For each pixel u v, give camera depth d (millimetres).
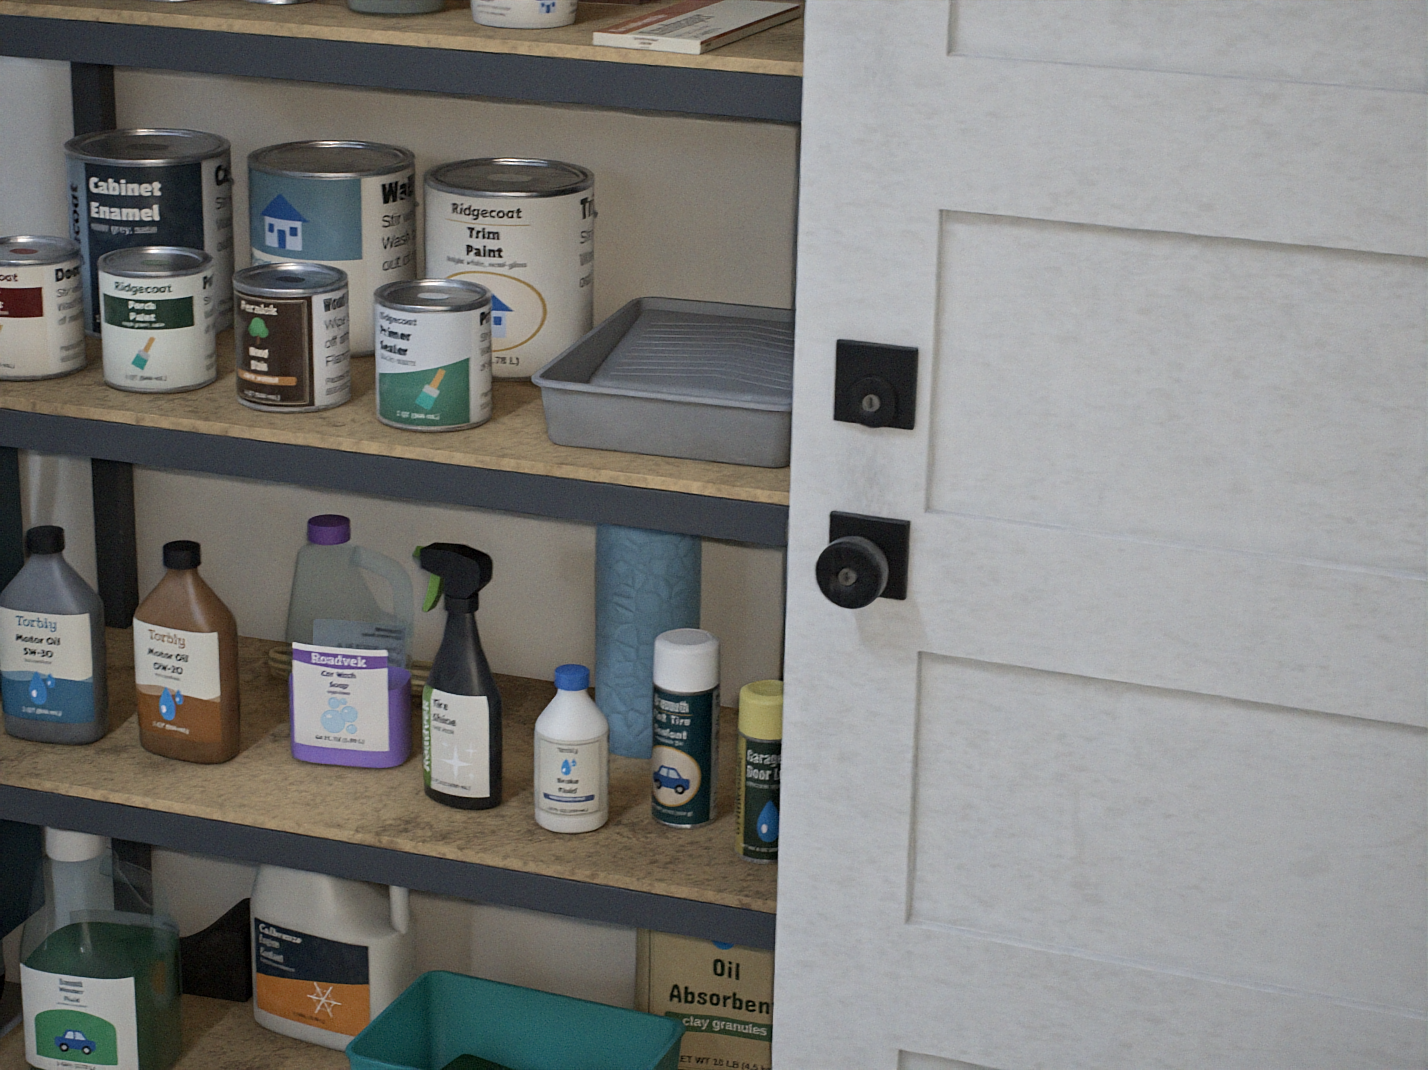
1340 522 2187
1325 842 2271
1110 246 2185
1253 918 2312
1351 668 2206
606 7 2665
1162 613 2247
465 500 2626
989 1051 2421
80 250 2821
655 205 2975
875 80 2197
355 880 3165
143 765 2920
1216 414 2196
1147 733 2296
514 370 2834
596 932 3272
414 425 2669
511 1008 3062
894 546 2300
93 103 3087
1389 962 2283
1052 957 2373
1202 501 2221
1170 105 2123
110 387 2792
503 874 2738
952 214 2221
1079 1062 2394
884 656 2343
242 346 2717
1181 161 2133
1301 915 2297
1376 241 2101
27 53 2628
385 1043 2997
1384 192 2088
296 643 2889
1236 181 2123
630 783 2903
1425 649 2181
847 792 2393
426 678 3097
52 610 2913
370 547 3210
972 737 2351
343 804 2840
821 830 2413
